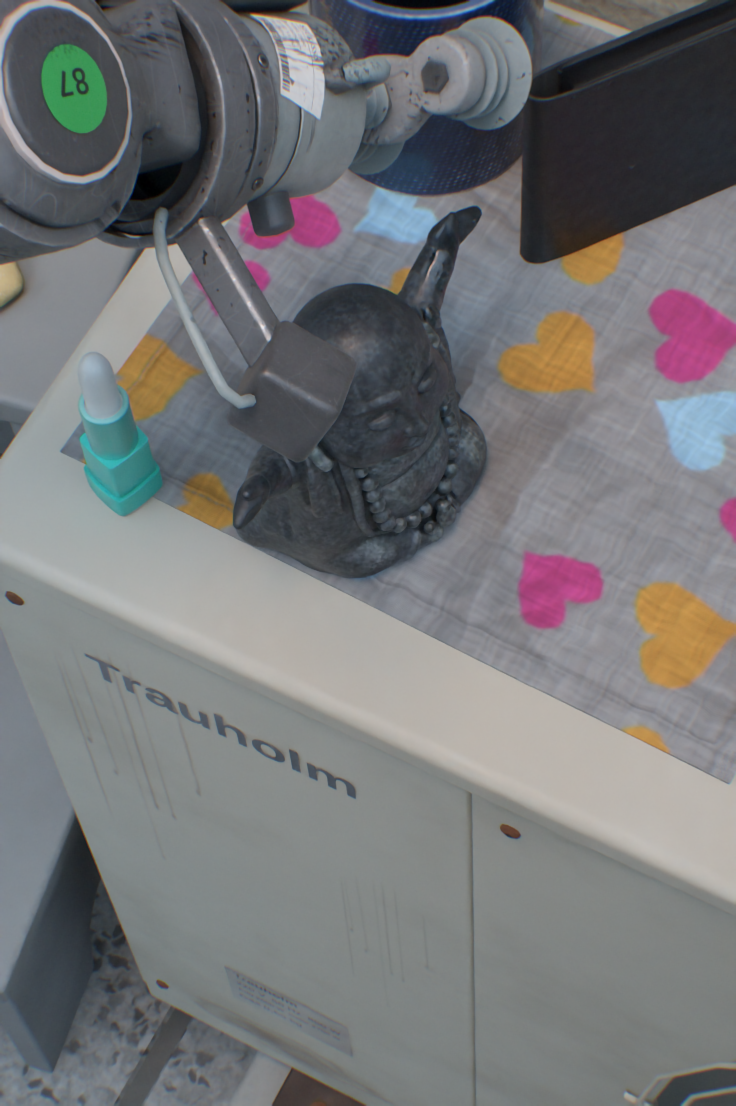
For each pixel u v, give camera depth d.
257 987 1.171
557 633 0.805
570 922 0.863
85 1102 1.386
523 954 0.921
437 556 0.821
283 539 0.802
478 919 0.913
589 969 0.897
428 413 0.761
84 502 0.841
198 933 1.142
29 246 0.547
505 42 0.688
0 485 0.846
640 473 0.833
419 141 0.866
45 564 0.830
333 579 0.819
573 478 0.834
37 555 0.831
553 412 0.847
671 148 0.851
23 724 1.231
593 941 0.868
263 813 0.936
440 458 0.794
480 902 0.895
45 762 1.220
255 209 0.644
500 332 0.865
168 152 0.586
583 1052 0.990
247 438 0.849
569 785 0.779
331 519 0.784
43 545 0.833
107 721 0.937
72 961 1.373
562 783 0.780
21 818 1.205
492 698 0.796
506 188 0.897
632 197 0.866
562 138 0.816
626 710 0.789
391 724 0.793
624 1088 1.004
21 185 0.535
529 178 0.834
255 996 1.188
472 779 0.786
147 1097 1.387
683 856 0.765
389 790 0.842
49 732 0.989
